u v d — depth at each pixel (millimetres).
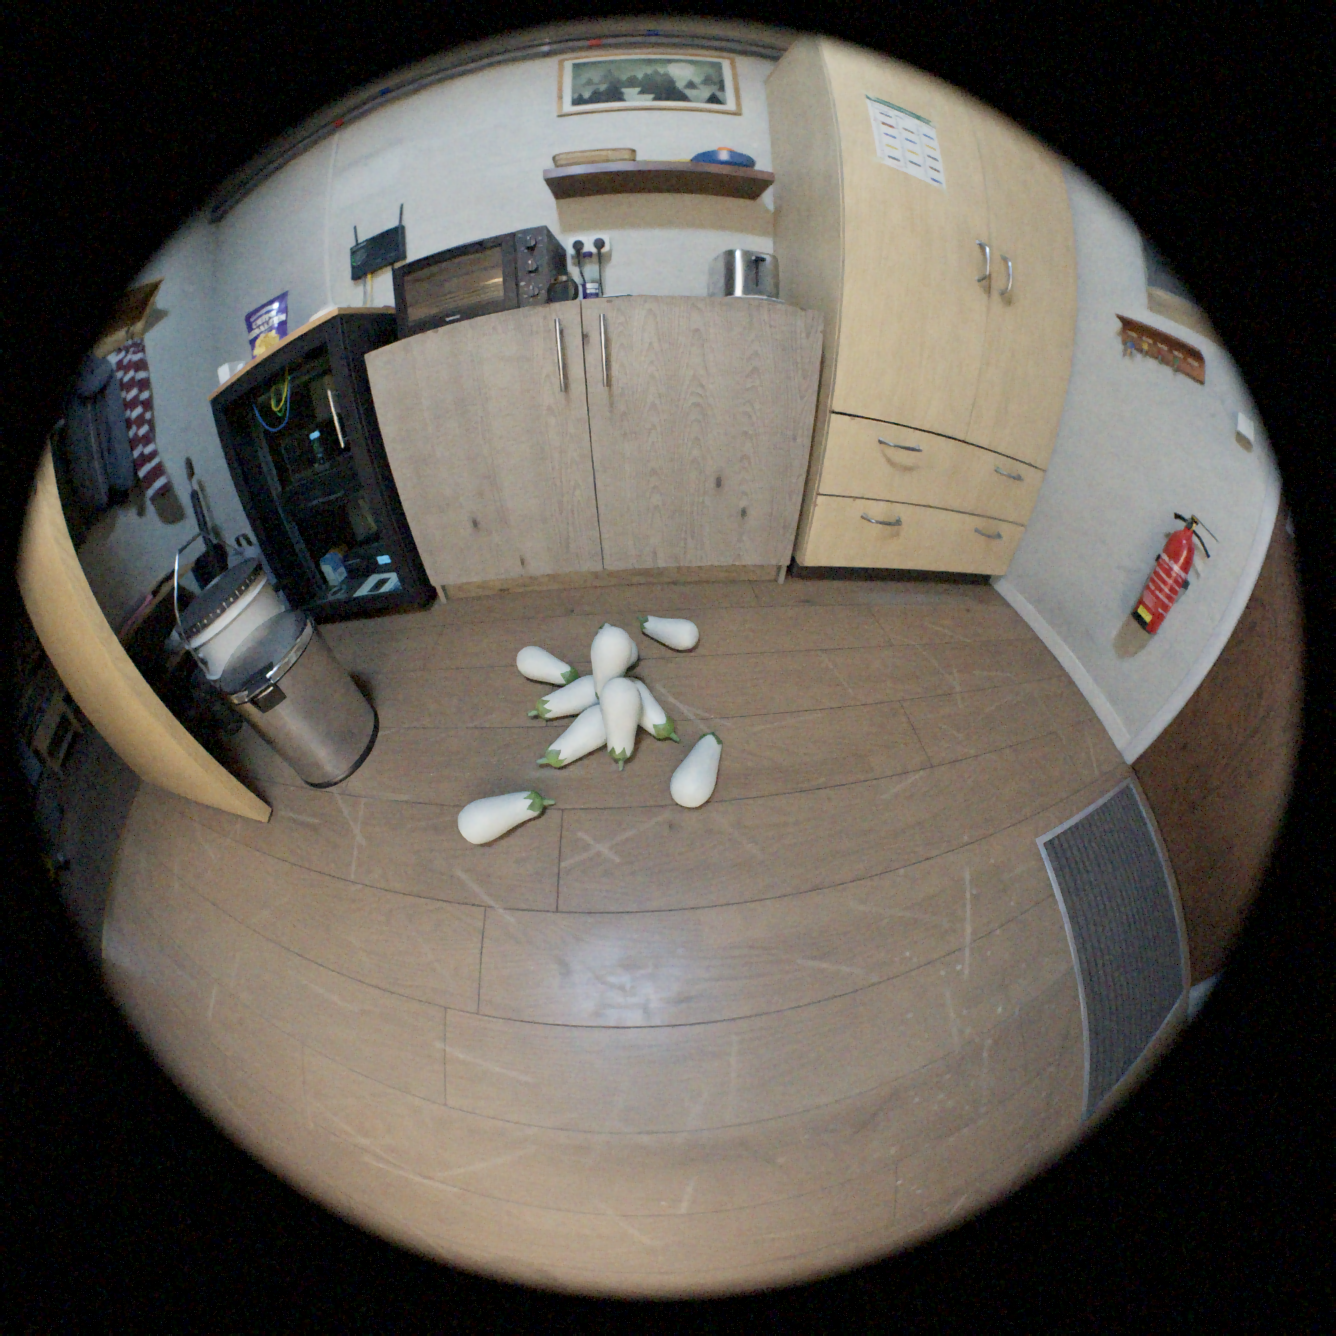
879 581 1197
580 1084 317
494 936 485
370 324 568
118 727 286
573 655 952
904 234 405
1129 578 562
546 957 468
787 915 512
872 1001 383
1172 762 384
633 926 511
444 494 873
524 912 520
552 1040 369
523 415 763
